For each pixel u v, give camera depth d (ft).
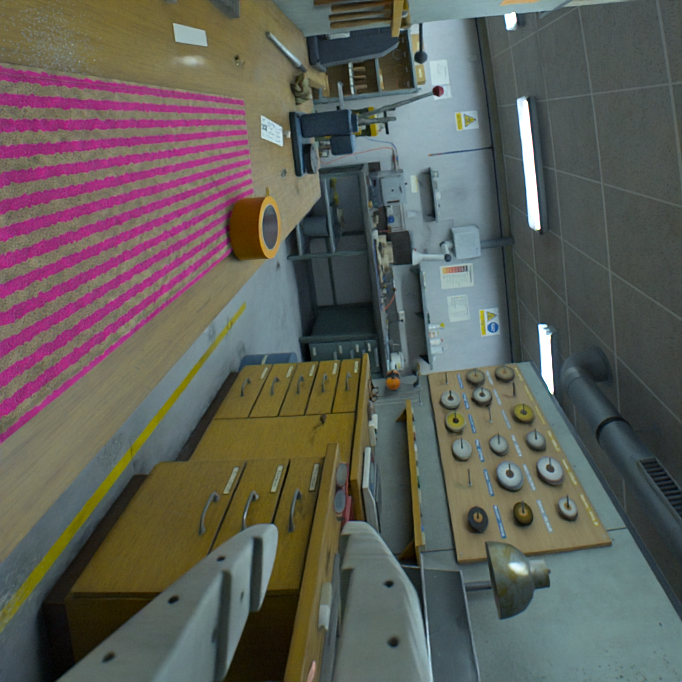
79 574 2.889
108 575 2.772
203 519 3.141
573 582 3.617
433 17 4.258
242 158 2.030
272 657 2.585
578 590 3.541
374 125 4.718
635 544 3.873
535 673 2.981
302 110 3.762
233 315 7.038
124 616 2.629
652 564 3.654
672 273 5.000
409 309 13.052
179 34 1.509
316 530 2.975
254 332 7.884
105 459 3.561
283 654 2.583
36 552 2.730
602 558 3.793
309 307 12.749
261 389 5.877
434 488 4.945
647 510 4.301
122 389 0.942
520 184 11.450
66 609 2.644
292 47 3.620
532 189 9.908
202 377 5.617
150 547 2.984
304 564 2.783
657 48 4.907
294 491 3.453
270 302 9.131
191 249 1.384
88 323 0.857
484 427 5.857
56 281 0.789
